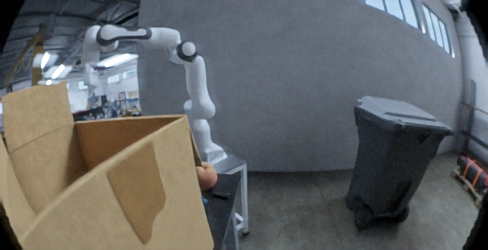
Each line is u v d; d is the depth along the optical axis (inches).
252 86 73.55
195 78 29.86
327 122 73.08
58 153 5.78
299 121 75.13
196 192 7.53
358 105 48.87
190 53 25.68
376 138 35.65
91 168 8.80
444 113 50.64
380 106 35.02
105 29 13.69
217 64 72.60
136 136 7.42
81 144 8.22
